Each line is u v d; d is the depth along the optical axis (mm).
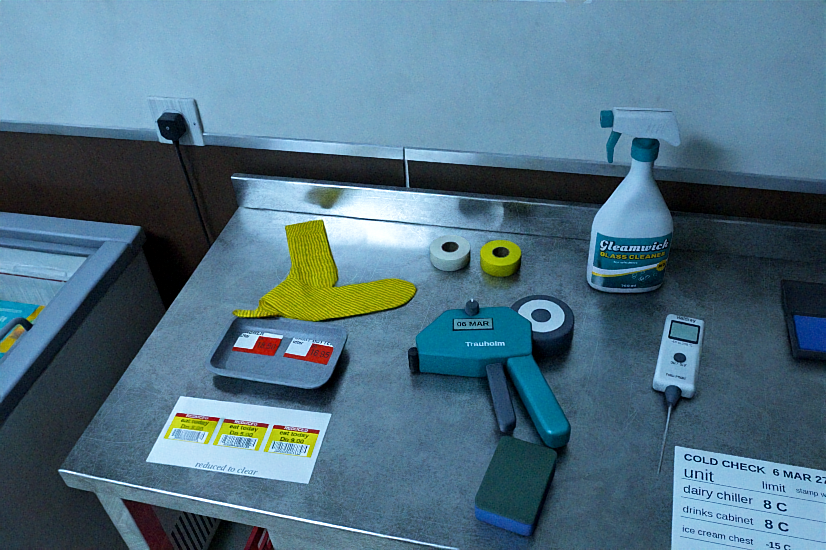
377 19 1015
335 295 1063
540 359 953
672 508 781
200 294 1091
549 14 954
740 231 1054
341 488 826
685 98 983
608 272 1012
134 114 1223
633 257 989
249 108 1161
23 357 1070
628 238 969
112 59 1162
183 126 1194
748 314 990
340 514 802
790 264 1060
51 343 1101
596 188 1102
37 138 1305
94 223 1316
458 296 1053
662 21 925
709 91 969
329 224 1201
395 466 844
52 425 1122
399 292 1059
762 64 929
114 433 904
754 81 945
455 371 934
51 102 1249
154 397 944
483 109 1066
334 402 921
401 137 1130
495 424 880
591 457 836
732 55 931
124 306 1274
